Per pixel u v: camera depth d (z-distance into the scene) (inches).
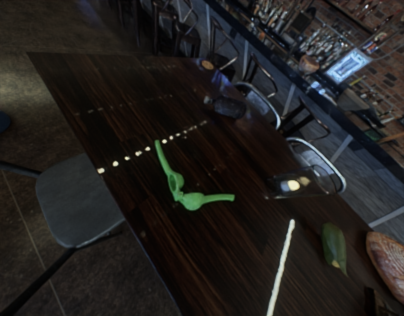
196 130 17.47
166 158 13.48
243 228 13.09
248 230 13.21
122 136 12.71
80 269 27.37
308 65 45.51
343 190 25.34
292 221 16.34
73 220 15.20
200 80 24.92
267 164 20.21
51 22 59.69
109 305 26.58
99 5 85.05
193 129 17.32
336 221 20.16
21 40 48.71
